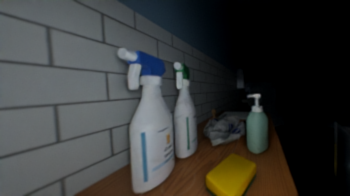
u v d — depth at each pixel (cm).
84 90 23.7
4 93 16.3
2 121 16.2
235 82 167.8
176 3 50.9
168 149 24.3
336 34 242.4
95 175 25.1
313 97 331.2
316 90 327.7
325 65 285.4
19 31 17.4
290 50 347.5
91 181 24.5
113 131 28.3
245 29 278.1
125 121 30.8
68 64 21.8
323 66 294.5
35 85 18.6
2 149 16.1
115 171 26.7
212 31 89.5
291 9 212.2
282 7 206.1
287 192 19.8
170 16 47.4
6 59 16.5
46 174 19.4
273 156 30.4
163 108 24.4
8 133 16.5
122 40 30.5
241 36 233.1
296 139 212.4
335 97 249.4
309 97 334.3
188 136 31.0
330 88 266.6
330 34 262.9
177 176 24.4
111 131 27.9
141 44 35.4
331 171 111.8
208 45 82.0
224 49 119.0
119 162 29.3
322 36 296.4
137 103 33.9
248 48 373.5
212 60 88.0
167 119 24.4
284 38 336.3
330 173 112.0
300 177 122.7
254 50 387.7
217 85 97.3
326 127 112.3
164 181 23.2
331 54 260.6
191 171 25.8
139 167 20.0
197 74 66.6
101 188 22.0
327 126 111.5
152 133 21.0
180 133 30.1
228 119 56.5
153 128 21.2
